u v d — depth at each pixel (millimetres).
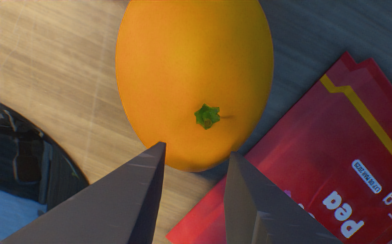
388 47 182
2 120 185
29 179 192
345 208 211
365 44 181
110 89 186
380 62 185
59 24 173
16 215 195
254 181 94
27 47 177
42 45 177
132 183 86
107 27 175
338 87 186
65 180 198
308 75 186
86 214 74
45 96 186
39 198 196
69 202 77
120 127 193
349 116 190
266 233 78
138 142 197
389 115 191
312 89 186
